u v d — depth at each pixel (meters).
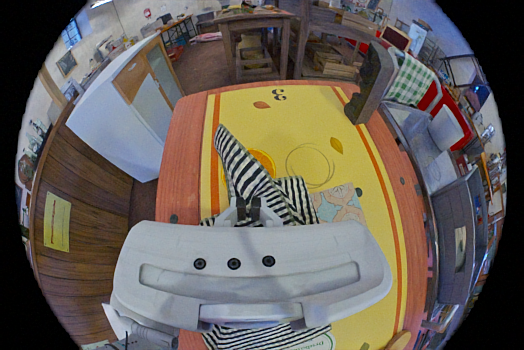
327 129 0.257
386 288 0.052
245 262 0.082
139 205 1.000
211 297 0.063
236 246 0.091
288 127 0.259
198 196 0.217
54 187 0.240
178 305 0.053
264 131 0.257
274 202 0.171
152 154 0.762
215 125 0.267
